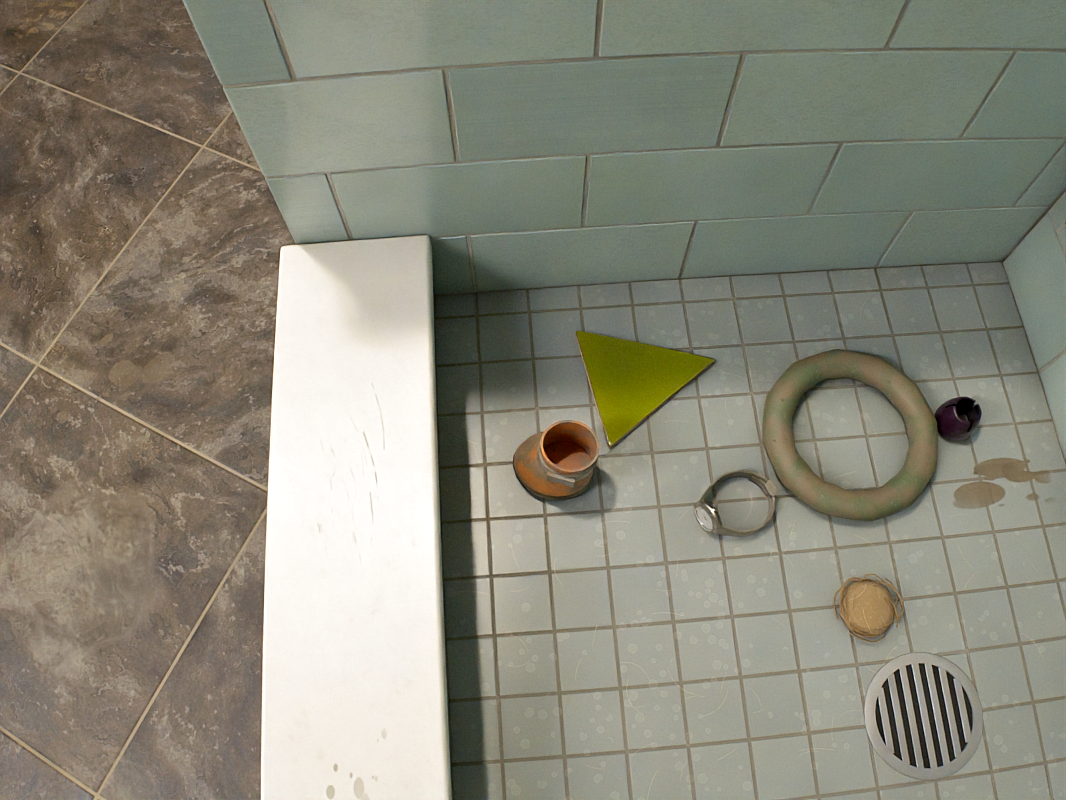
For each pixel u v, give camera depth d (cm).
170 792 91.9
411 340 68.2
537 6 50.4
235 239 120.5
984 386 78.0
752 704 67.4
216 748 93.9
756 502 74.0
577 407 77.6
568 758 66.0
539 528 73.3
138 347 113.9
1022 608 69.9
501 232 73.3
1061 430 75.2
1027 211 74.8
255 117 57.3
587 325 80.8
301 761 55.9
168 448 108.2
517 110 58.9
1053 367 75.9
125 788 92.0
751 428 76.6
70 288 117.8
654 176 67.1
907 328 80.5
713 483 72.8
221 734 94.5
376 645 58.9
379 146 61.3
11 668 97.2
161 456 107.8
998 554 71.8
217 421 109.6
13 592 100.8
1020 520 72.9
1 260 119.9
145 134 128.4
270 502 63.1
